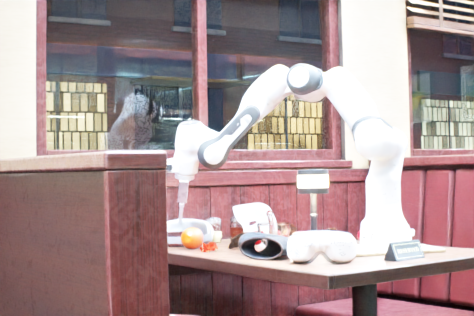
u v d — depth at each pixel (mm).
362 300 2433
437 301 3281
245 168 3276
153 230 1749
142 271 1731
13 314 2326
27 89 2792
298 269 2180
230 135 2734
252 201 3299
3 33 2746
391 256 2317
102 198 1796
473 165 3204
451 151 4014
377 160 2652
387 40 3752
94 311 1842
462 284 3163
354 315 2452
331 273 2077
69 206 1954
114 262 1695
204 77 3231
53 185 2039
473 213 3151
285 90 2764
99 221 1811
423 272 2232
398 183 2598
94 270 1837
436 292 3272
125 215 1713
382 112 3721
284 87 2758
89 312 1866
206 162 2740
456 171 3249
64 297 1991
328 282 2042
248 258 2485
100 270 1810
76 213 1918
